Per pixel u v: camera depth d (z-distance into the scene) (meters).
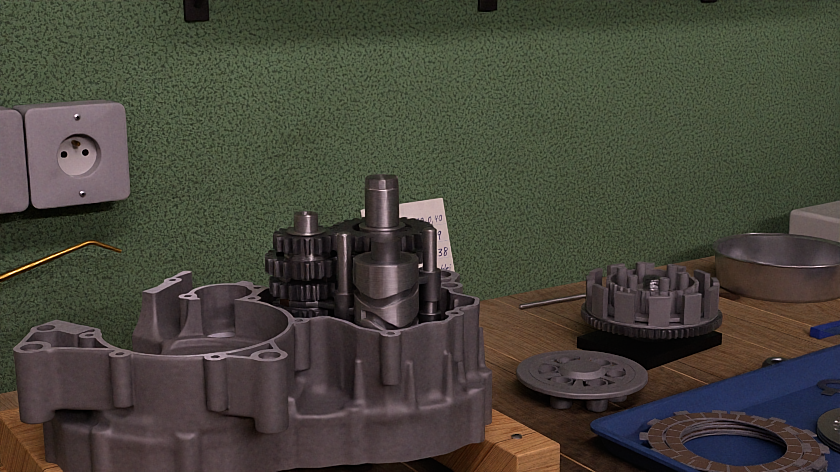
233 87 1.174
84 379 0.756
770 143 1.612
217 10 1.149
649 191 1.508
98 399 0.759
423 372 0.807
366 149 1.270
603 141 1.449
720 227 1.591
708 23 1.506
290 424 0.788
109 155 1.067
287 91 1.206
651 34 1.458
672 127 1.508
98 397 0.759
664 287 1.174
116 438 0.756
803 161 1.656
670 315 1.169
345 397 0.815
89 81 1.096
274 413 0.737
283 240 0.833
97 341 0.769
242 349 0.750
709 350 1.212
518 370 1.086
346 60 1.236
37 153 1.032
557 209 1.431
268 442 0.783
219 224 1.194
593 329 1.280
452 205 1.345
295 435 0.791
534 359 1.115
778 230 1.656
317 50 1.216
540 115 1.389
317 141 1.236
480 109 1.341
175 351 0.848
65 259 1.116
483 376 0.857
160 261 1.167
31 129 1.025
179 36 1.134
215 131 1.172
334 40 1.224
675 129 1.511
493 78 1.342
